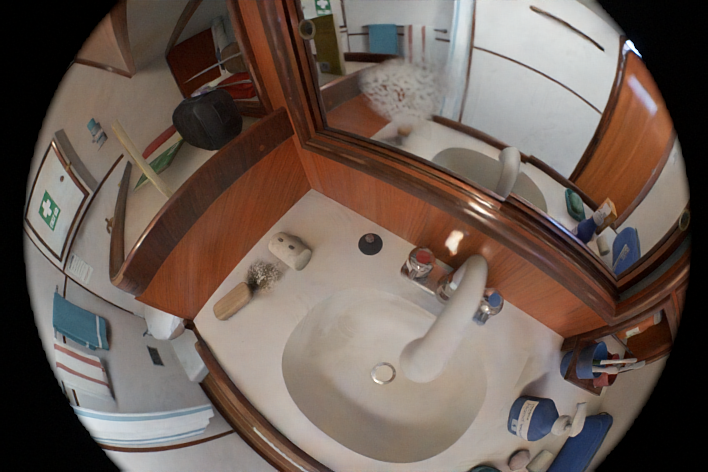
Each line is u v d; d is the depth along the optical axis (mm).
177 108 268
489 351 260
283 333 317
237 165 280
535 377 208
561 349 214
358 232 406
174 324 677
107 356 283
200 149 354
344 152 287
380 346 411
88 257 376
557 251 171
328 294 350
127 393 255
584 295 139
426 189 237
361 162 275
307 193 476
